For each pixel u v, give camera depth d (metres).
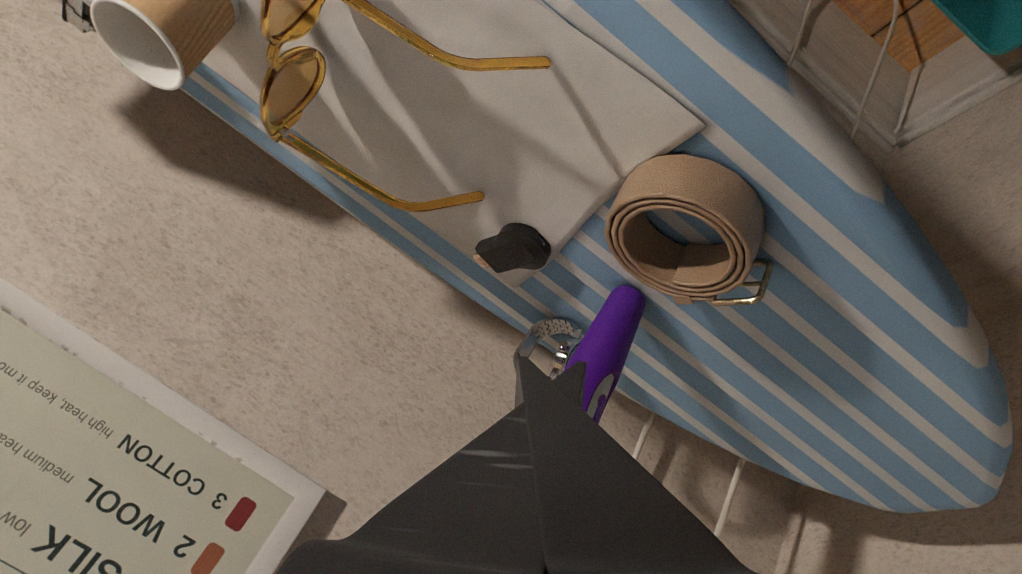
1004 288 0.756
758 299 0.410
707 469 0.779
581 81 0.386
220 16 0.444
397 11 0.406
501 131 0.443
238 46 0.493
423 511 0.074
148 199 0.608
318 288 0.650
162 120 0.635
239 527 0.549
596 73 0.377
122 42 0.447
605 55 0.366
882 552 0.675
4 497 0.491
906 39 1.177
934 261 0.398
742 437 0.595
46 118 0.592
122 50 0.448
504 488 0.080
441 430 0.658
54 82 0.604
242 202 0.644
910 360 0.439
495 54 0.398
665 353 0.551
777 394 0.527
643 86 0.370
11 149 0.573
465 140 0.464
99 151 0.602
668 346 0.542
